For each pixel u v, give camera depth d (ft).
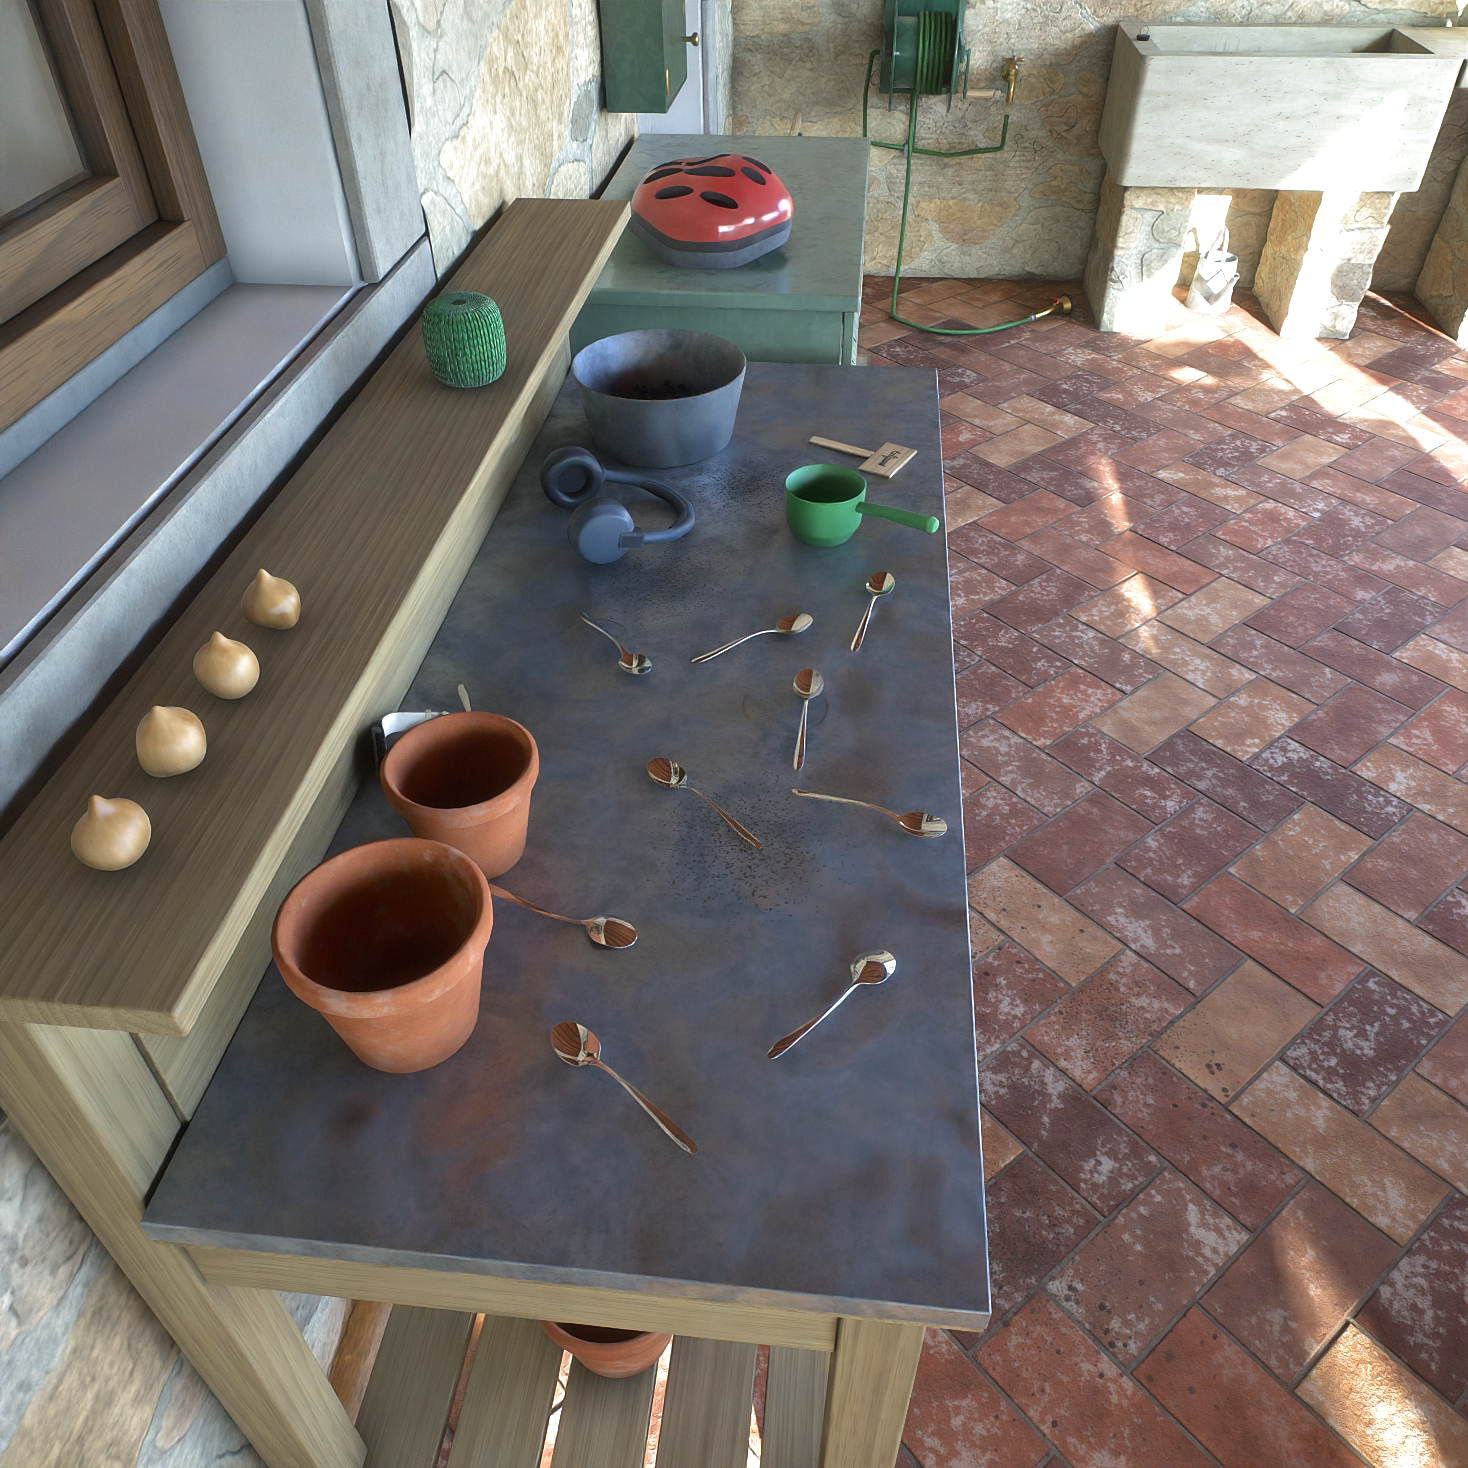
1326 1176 5.528
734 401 4.813
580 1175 2.485
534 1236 2.386
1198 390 11.982
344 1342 4.239
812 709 3.649
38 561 2.691
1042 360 12.583
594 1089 2.641
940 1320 2.300
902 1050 2.710
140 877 2.159
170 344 3.633
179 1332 2.914
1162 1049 6.064
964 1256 2.346
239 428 3.192
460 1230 2.397
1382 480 10.552
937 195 13.868
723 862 3.163
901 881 3.105
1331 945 6.566
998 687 8.346
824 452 4.929
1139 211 12.329
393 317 4.092
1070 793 7.516
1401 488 10.425
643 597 4.126
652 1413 4.785
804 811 3.308
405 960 2.854
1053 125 13.245
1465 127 12.821
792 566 4.267
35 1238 2.490
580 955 2.929
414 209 4.235
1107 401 11.809
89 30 3.329
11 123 3.770
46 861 2.192
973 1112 2.588
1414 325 13.195
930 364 12.530
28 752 2.382
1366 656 8.576
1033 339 13.007
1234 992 6.330
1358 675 8.409
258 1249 2.431
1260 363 12.467
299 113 3.655
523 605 4.096
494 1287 2.586
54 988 1.971
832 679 3.762
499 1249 2.366
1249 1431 4.711
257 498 3.235
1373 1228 5.344
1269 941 6.592
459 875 2.679
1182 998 6.304
